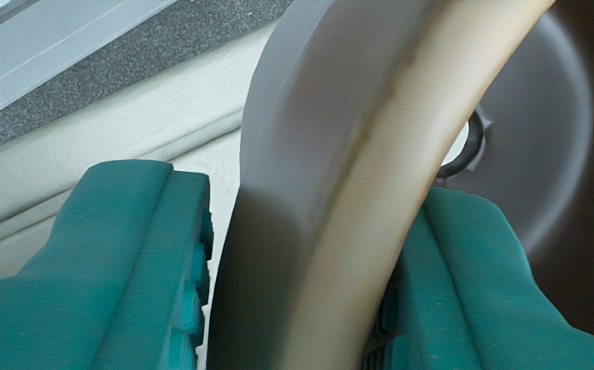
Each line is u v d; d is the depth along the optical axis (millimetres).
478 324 72
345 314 79
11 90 988
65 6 982
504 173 189
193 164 425
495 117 186
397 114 77
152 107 422
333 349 79
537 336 71
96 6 987
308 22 139
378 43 83
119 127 420
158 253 81
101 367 62
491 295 77
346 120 81
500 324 72
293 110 91
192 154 425
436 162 78
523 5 77
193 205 93
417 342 72
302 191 84
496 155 188
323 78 88
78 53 996
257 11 1160
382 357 85
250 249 90
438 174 186
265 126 96
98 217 87
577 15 182
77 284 71
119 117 420
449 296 79
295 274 80
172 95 423
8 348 62
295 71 94
